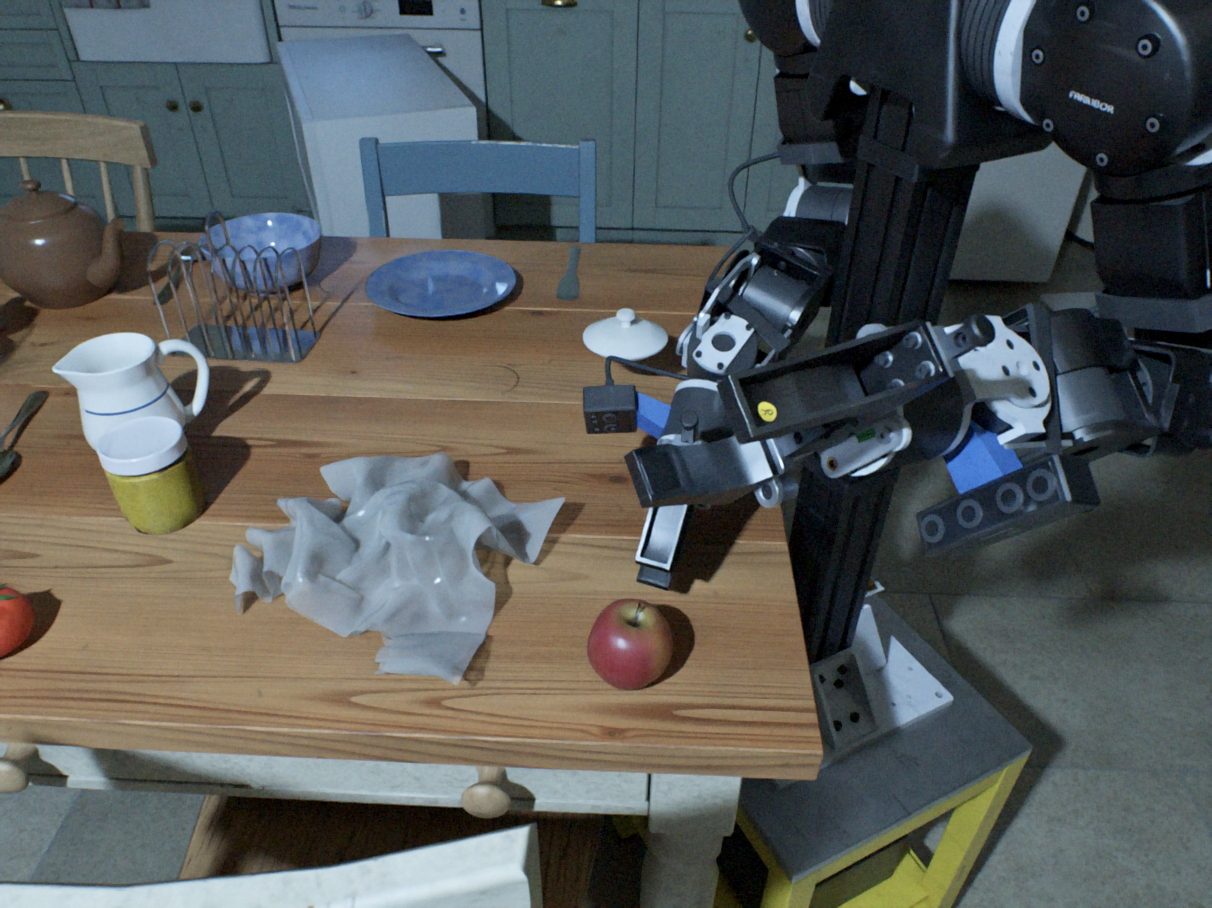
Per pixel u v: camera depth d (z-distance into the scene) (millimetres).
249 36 2547
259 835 872
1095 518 1978
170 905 292
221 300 1122
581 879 845
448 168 1441
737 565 745
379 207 1444
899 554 1876
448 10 2508
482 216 1959
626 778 685
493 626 687
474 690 637
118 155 1361
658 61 2568
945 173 620
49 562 736
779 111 752
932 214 639
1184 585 1811
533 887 324
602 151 2742
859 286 694
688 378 718
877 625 1064
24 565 733
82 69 2640
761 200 2808
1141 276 516
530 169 1442
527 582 726
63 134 1365
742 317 731
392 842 869
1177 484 2082
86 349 800
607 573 735
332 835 874
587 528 780
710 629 687
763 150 2712
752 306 748
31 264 1034
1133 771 1459
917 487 2060
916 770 916
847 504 795
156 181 2853
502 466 850
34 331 1050
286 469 842
